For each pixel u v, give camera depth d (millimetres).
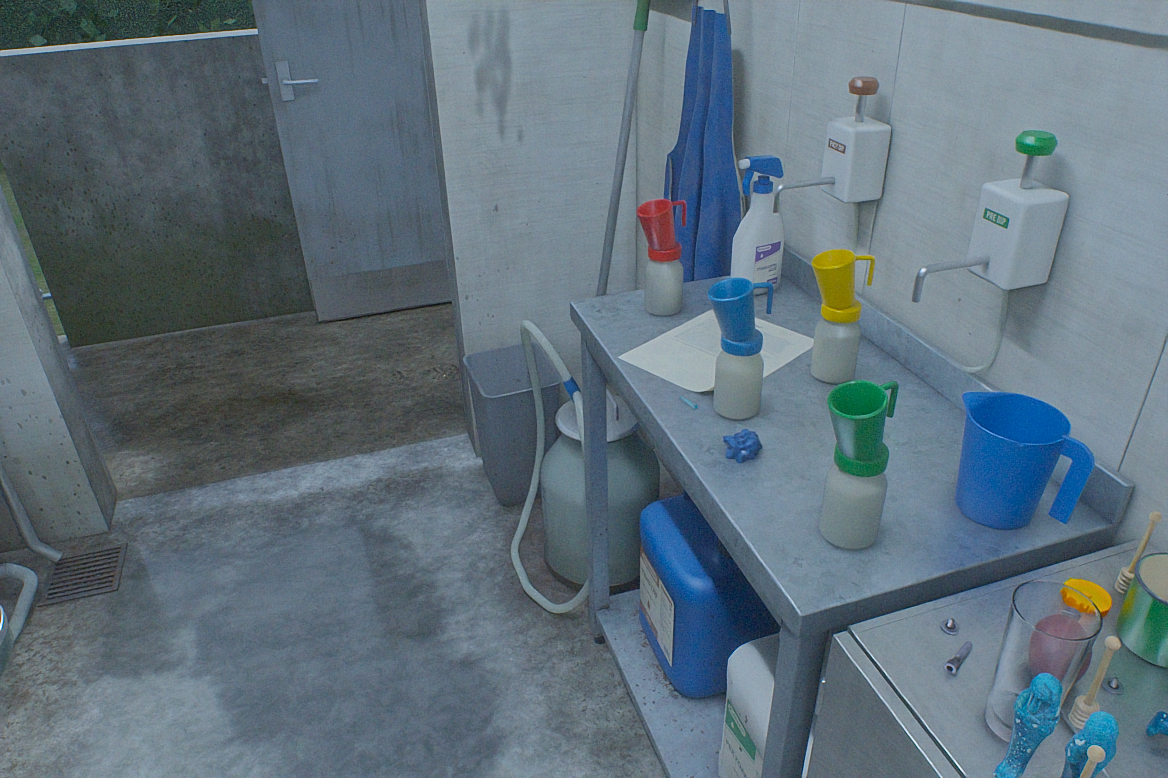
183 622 2134
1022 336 1130
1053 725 687
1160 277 918
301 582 2251
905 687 824
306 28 3024
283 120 3149
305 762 1780
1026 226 1007
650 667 1830
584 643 2048
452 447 2780
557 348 2620
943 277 1261
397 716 1877
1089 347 1027
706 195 1801
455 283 2438
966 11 1117
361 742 1821
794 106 1566
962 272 1219
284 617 2143
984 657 853
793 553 994
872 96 1342
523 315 2527
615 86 2274
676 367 1381
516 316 2521
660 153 2225
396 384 3142
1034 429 1032
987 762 750
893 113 1301
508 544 2364
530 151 2289
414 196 3452
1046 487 1088
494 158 2267
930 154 1238
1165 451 951
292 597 2204
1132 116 914
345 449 2785
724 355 1411
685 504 1791
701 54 1738
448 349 3370
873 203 1391
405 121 3296
